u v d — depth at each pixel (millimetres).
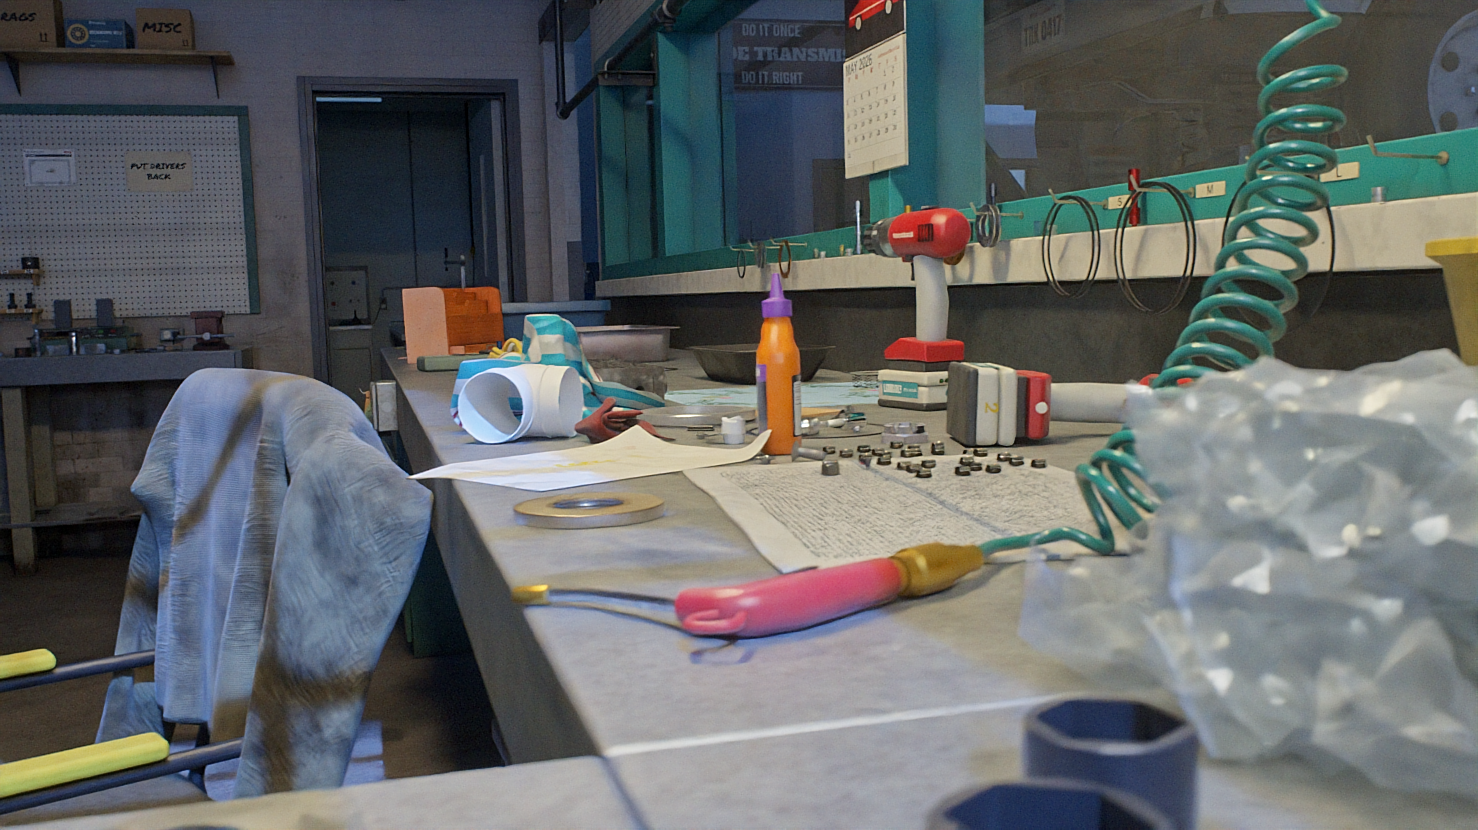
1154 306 1571
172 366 5590
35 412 5909
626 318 4656
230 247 6160
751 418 1615
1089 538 747
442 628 4065
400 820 406
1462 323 696
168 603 1742
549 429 1485
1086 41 4344
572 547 844
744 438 1450
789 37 10618
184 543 1725
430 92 6380
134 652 1816
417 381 2697
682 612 613
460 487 1137
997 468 1097
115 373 5533
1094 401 1351
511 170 6488
